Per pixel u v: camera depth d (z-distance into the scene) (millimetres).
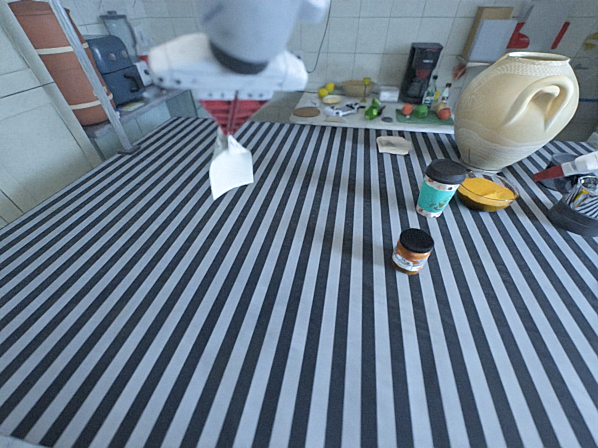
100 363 409
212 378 391
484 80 688
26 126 925
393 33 1703
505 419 349
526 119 634
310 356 413
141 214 684
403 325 449
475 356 410
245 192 754
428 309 471
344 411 358
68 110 1050
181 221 661
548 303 477
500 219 653
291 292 501
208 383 386
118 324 457
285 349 421
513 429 341
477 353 413
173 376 393
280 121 2259
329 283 516
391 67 1834
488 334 436
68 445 335
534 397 368
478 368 397
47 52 1008
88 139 1146
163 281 524
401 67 1823
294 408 361
